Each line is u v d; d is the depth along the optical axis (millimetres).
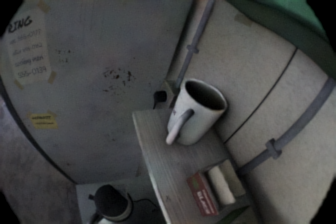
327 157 66
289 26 67
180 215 147
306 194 86
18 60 164
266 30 144
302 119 103
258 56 174
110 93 394
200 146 244
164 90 417
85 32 228
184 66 349
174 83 415
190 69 359
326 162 66
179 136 216
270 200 150
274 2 51
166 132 245
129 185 583
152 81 422
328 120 71
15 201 497
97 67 312
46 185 903
